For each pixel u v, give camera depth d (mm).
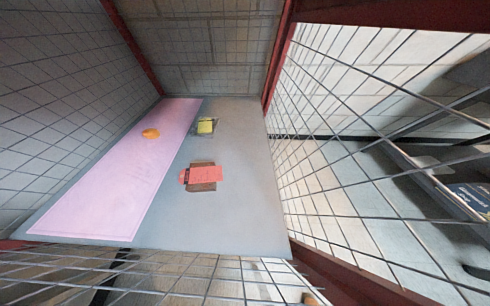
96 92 487
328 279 184
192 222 299
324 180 961
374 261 639
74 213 316
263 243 269
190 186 327
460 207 656
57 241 276
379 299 127
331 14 219
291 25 411
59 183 398
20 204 327
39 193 358
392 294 117
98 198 342
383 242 692
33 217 311
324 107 900
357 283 149
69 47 404
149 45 609
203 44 594
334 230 735
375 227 742
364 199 857
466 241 691
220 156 442
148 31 560
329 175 991
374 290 132
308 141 1268
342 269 171
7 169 281
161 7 491
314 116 986
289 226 752
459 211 652
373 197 866
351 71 669
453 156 906
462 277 596
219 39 573
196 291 576
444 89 733
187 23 530
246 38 565
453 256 648
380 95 793
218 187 361
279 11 484
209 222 298
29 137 336
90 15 455
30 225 299
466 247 673
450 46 554
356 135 1185
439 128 1039
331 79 713
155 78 730
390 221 763
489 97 573
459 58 593
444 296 556
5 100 299
